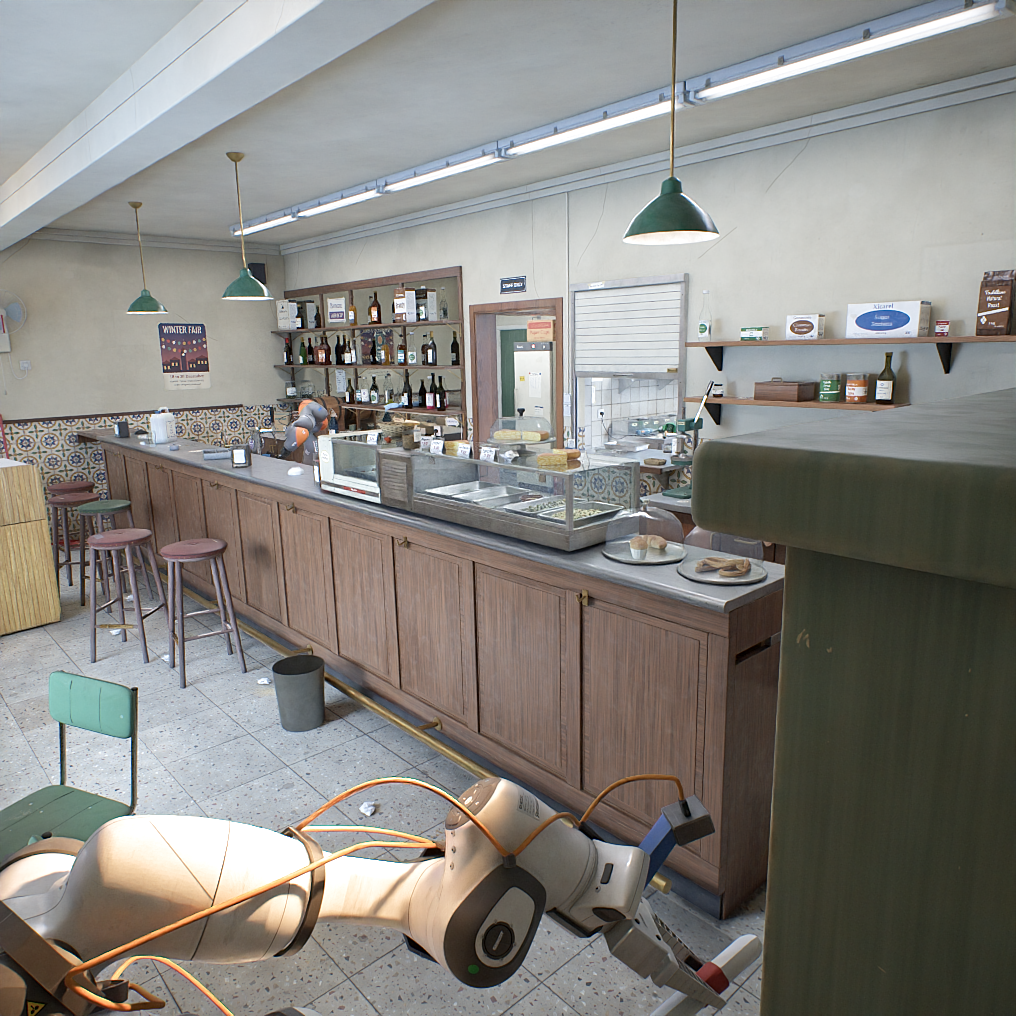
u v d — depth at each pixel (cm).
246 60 241.0
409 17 268.2
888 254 382.5
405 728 325.8
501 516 288.0
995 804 20.9
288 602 439.7
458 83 336.5
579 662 264.6
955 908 22.1
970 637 20.7
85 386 736.2
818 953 25.8
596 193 512.6
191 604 551.2
